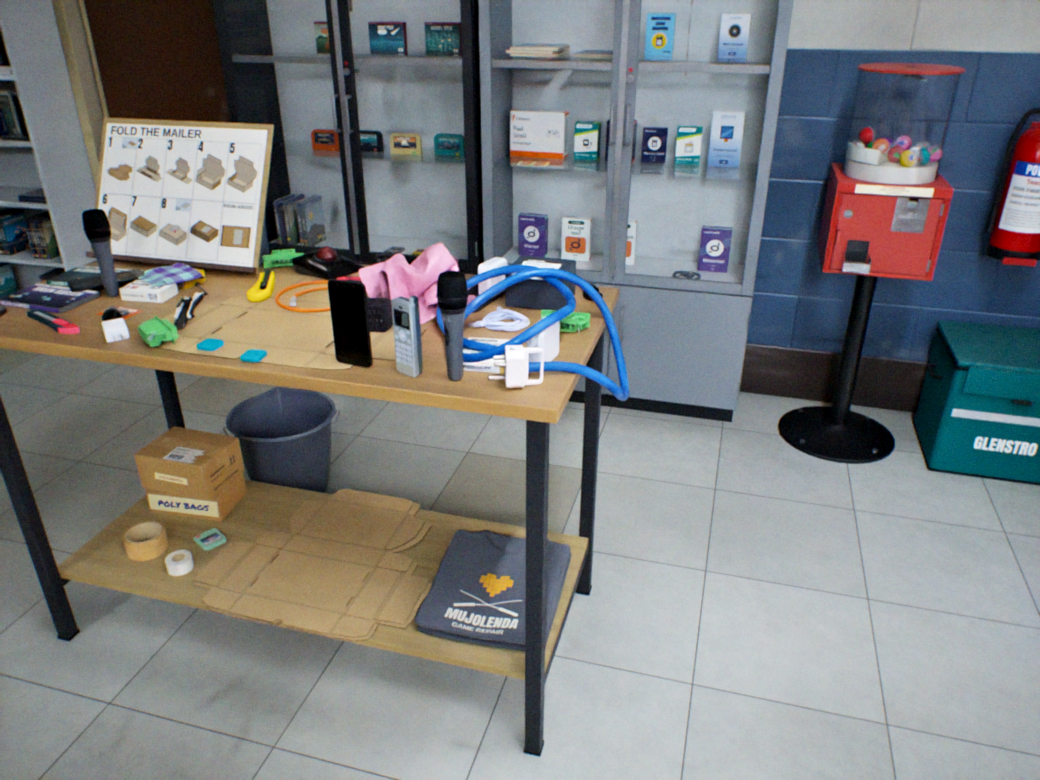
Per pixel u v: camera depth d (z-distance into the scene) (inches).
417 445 105.48
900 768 61.53
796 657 71.84
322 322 59.51
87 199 133.76
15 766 61.84
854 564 83.43
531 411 47.82
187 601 68.42
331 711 66.60
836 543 86.61
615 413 113.29
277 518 78.98
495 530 77.16
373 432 108.61
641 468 100.29
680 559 84.27
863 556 84.60
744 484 96.98
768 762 62.07
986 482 97.20
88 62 128.44
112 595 79.42
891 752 62.83
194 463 75.54
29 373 125.64
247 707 66.98
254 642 73.67
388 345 55.63
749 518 90.75
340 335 51.98
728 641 73.64
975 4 90.55
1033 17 89.58
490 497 94.65
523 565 70.31
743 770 61.45
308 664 71.26
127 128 71.88
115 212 72.21
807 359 114.14
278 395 96.55
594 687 68.84
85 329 58.73
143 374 125.19
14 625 75.65
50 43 122.93
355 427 109.86
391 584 69.65
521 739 64.07
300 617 66.00
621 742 63.79
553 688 68.75
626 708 66.81
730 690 68.49
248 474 91.00
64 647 73.11
